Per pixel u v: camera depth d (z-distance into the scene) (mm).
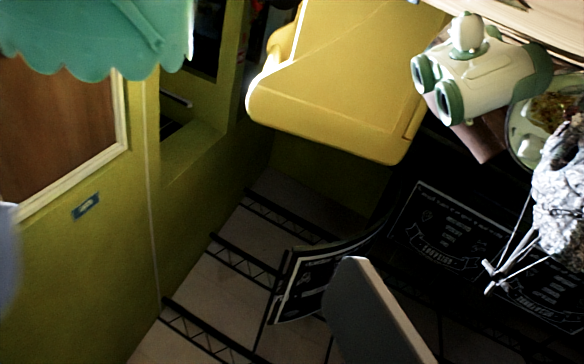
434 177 4637
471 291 5209
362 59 960
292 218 4978
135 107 1799
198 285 3814
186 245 3482
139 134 1939
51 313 1629
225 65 3027
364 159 5341
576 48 135
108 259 2047
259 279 4176
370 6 880
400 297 4654
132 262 2398
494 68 208
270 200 5452
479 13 202
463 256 3641
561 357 4292
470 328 4549
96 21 193
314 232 5142
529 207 4218
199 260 4096
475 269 3660
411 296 4689
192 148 3071
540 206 160
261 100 1041
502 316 4948
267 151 5719
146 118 1951
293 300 2465
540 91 207
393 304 73
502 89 208
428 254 3831
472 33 218
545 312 3549
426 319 4460
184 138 3156
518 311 5161
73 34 191
